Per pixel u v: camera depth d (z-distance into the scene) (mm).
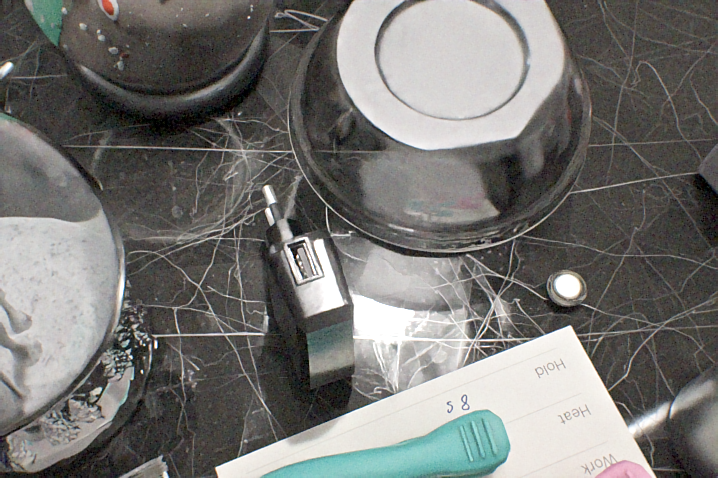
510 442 328
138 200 363
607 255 361
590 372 340
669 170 378
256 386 333
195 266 352
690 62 401
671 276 358
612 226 366
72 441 301
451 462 301
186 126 378
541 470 324
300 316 279
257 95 386
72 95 382
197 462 321
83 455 311
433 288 352
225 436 325
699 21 410
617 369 341
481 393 335
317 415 329
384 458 303
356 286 351
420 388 335
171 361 336
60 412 286
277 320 330
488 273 355
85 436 303
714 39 406
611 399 336
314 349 290
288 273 285
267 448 323
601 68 398
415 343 342
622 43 404
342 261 355
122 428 325
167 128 377
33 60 388
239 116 381
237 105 383
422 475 302
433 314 347
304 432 326
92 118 378
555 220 366
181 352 337
